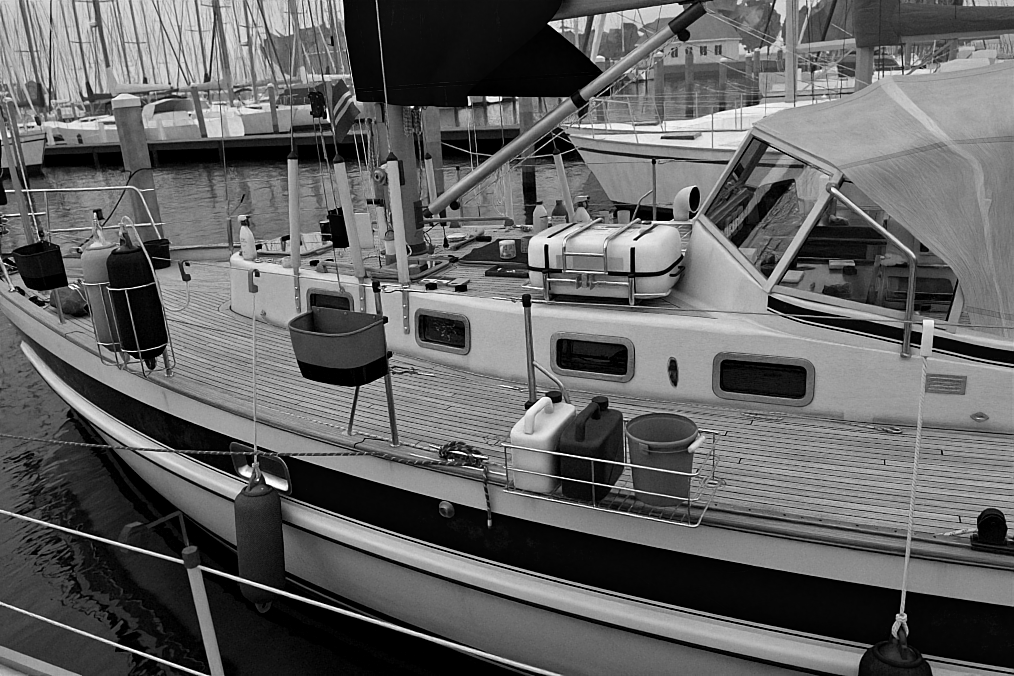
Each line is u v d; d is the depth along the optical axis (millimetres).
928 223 2759
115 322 3566
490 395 3473
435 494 2915
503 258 4288
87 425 6193
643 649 2717
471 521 2866
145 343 3527
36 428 6201
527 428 2353
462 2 3932
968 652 2224
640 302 3478
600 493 2317
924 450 2739
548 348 3499
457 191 4500
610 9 3824
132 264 3423
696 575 2499
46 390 7010
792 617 2405
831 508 2437
